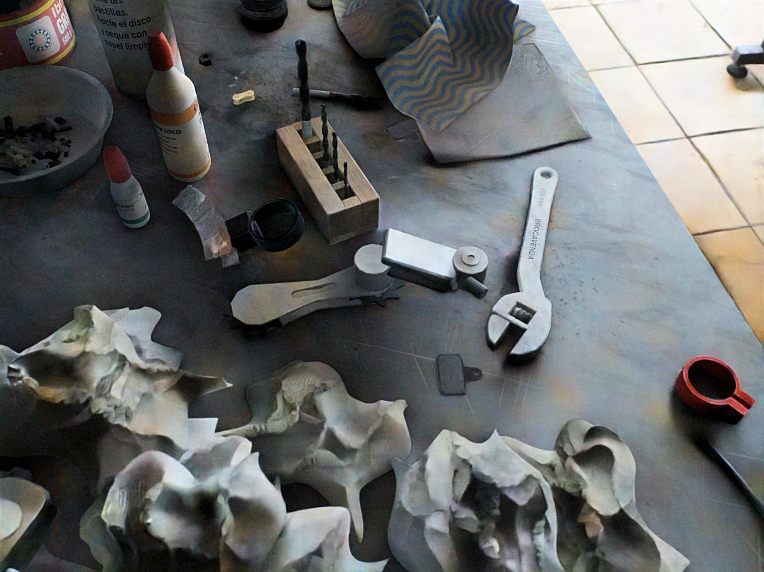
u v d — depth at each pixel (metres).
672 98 2.081
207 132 0.629
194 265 0.538
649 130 1.992
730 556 0.417
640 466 0.449
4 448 0.389
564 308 0.522
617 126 0.647
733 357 0.500
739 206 1.821
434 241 0.558
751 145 1.965
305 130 0.570
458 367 0.487
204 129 0.631
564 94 0.671
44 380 0.411
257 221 0.543
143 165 0.602
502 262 0.547
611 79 2.129
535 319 0.501
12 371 0.409
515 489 0.396
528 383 0.483
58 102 0.638
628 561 0.398
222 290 0.524
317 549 0.360
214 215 0.540
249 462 0.348
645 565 0.398
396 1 0.682
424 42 0.645
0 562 0.347
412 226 0.567
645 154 1.931
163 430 0.392
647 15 2.341
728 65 2.169
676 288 0.536
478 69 0.690
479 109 0.656
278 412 0.441
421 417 0.466
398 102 0.650
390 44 0.663
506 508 0.385
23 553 0.373
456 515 0.382
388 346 0.499
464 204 0.583
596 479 0.427
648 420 0.469
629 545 0.408
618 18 2.327
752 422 0.470
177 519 0.343
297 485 0.436
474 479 0.402
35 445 0.390
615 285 0.536
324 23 0.735
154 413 0.397
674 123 2.013
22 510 0.369
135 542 0.340
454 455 0.416
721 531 0.425
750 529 0.427
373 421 0.447
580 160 0.619
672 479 0.444
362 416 0.453
